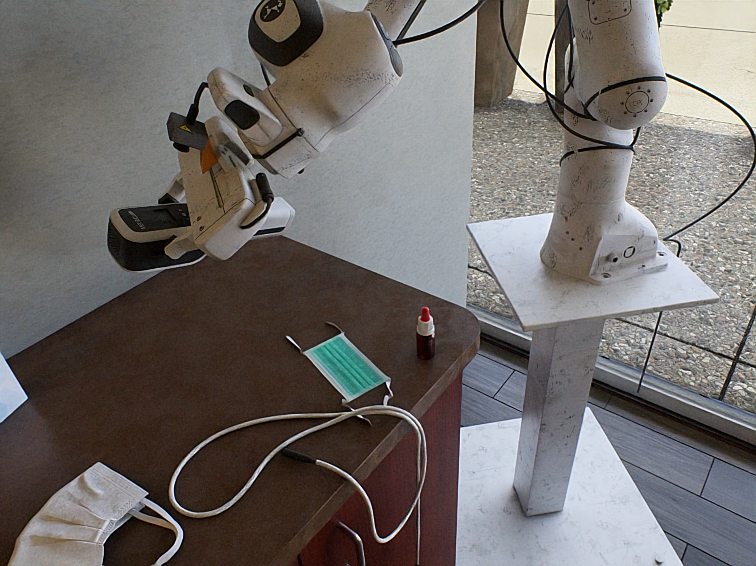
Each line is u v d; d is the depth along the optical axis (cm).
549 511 148.4
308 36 58.3
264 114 57.1
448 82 147.9
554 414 125.9
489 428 172.0
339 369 75.0
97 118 80.0
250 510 59.3
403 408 69.1
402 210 150.4
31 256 79.0
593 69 80.5
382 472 74.1
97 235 85.6
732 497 150.7
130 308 88.6
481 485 156.6
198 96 57.4
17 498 62.1
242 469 63.4
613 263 101.8
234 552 55.7
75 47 74.7
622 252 101.0
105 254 87.6
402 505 83.3
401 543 88.1
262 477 62.4
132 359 79.1
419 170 150.6
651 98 77.7
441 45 140.0
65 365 78.9
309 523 58.0
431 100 144.4
